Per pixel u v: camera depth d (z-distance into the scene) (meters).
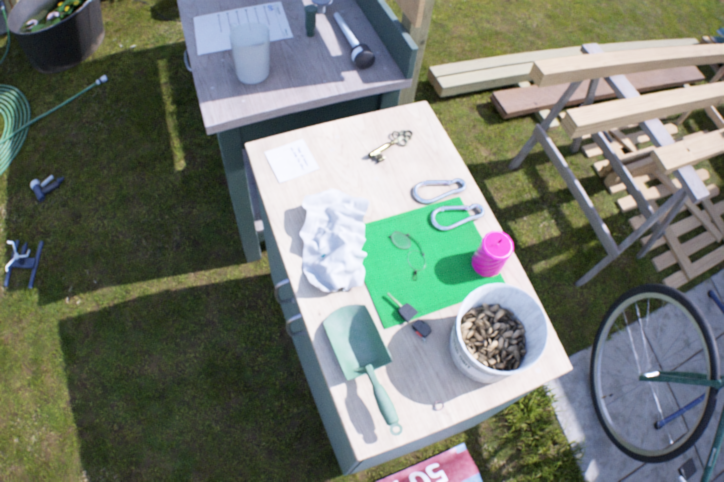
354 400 1.018
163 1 2.974
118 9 2.931
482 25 3.025
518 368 1.031
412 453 1.786
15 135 2.371
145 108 2.504
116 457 1.670
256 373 1.896
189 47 1.494
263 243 2.166
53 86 2.569
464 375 1.058
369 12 1.571
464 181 1.289
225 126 1.365
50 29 2.300
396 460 1.769
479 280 1.167
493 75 2.620
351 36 1.506
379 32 1.547
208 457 1.714
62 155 2.328
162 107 2.502
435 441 1.640
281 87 1.423
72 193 2.220
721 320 2.127
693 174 1.620
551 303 2.123
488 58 2.688
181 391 1.832
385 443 0.977
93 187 2.246
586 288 2.170
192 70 1.443
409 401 1.024
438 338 1.096
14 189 2.205
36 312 1.916
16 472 1.563
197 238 2.157
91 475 1.619
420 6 1.263
